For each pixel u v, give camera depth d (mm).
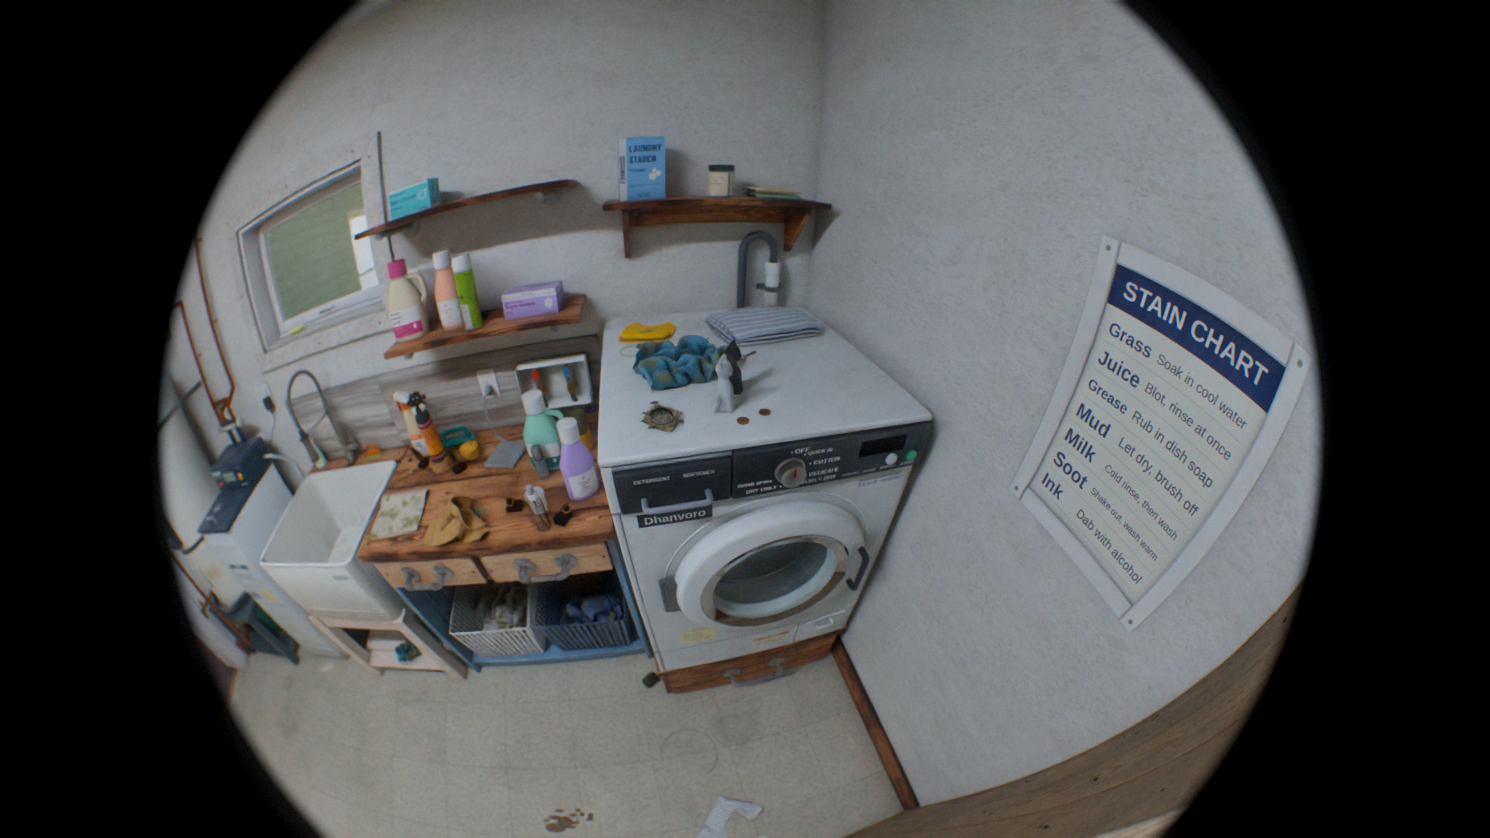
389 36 441
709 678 1369
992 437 711
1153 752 188
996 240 601
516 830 836
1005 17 335
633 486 697
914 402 860
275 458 1047
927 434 837
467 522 950
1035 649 592
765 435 738
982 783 666
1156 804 97
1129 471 410
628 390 859
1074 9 204
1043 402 576
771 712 1384
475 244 1008
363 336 993
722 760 1210
